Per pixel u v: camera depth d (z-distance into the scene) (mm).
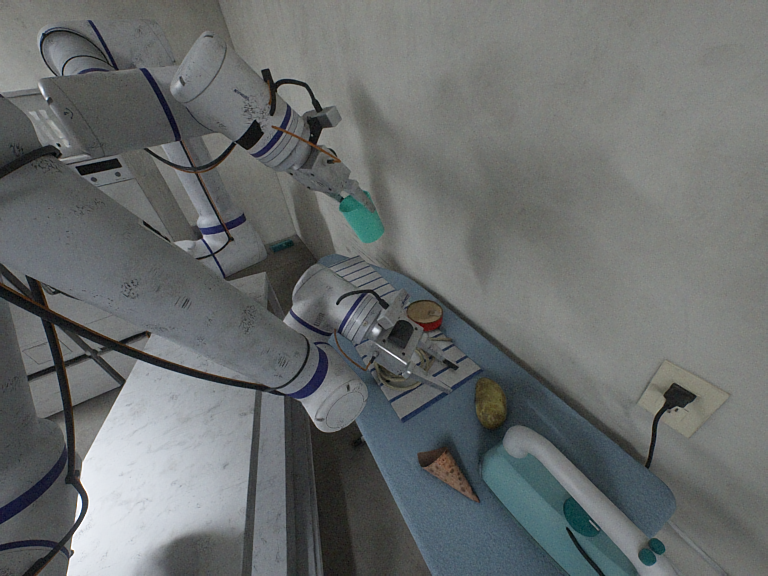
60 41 600
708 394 393
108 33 711
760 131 279
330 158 500
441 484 489
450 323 793
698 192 332
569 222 479
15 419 357
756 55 265
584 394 587
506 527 433
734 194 308
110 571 520
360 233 656
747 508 408
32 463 379
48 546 382
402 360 533
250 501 598
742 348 349
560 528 373
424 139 728
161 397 825
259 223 3376
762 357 337
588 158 418
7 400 344
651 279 406
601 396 553
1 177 182
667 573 287
